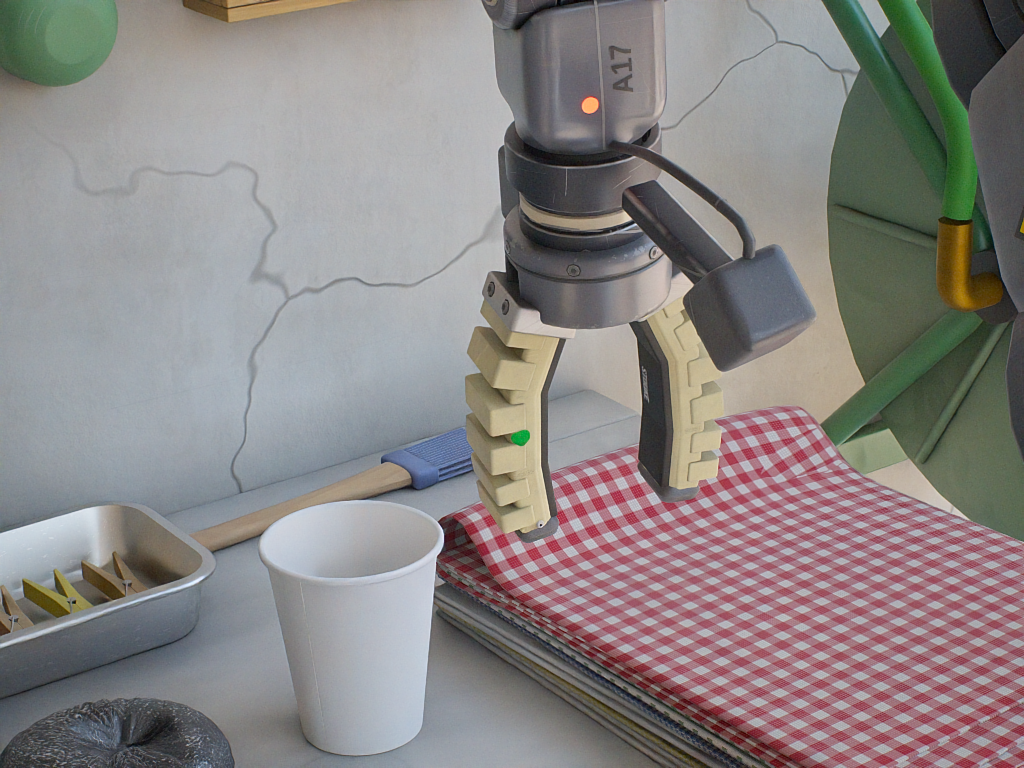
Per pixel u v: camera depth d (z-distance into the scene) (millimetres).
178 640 1116
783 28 1410
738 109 1408
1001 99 303
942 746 934
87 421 1210
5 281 1159
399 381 1319
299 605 981
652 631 1029
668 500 742
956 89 324
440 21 1264
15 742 963
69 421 1203
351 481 1259
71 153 1160
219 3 1136
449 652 1096
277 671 1084
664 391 722
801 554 1096
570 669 1039
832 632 1023
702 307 611
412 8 1252
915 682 980
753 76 1407
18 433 1188
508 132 680
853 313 1426
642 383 738
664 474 738
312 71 1227
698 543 1110
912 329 1385
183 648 1108
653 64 649
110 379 1210
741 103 1408
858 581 1068
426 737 1024
